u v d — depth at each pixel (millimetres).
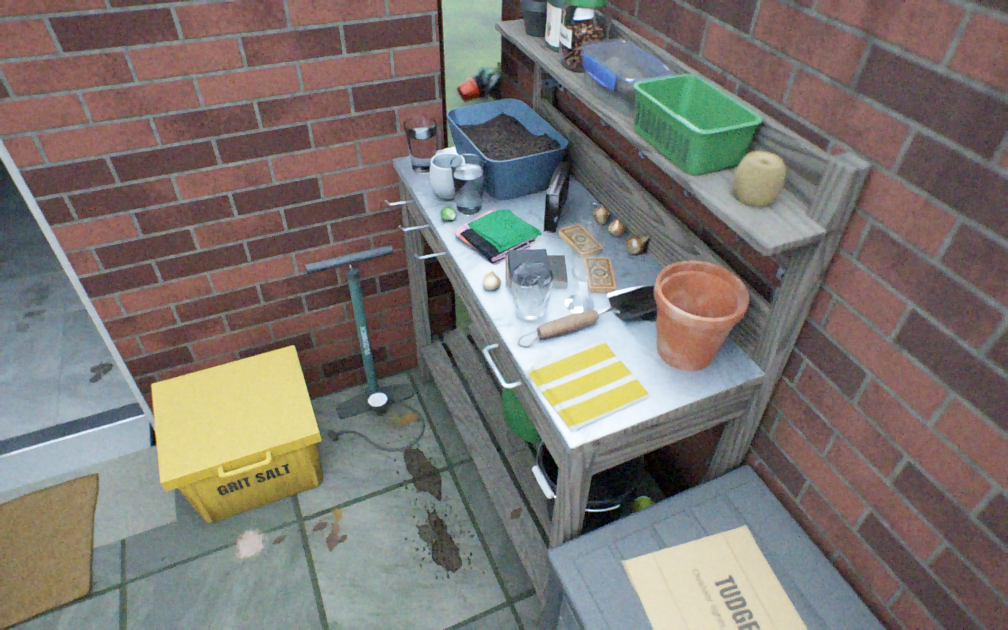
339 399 2201
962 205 829
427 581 1748
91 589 1699
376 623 1661
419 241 1865
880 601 1146
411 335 2217
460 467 2019
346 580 1742
